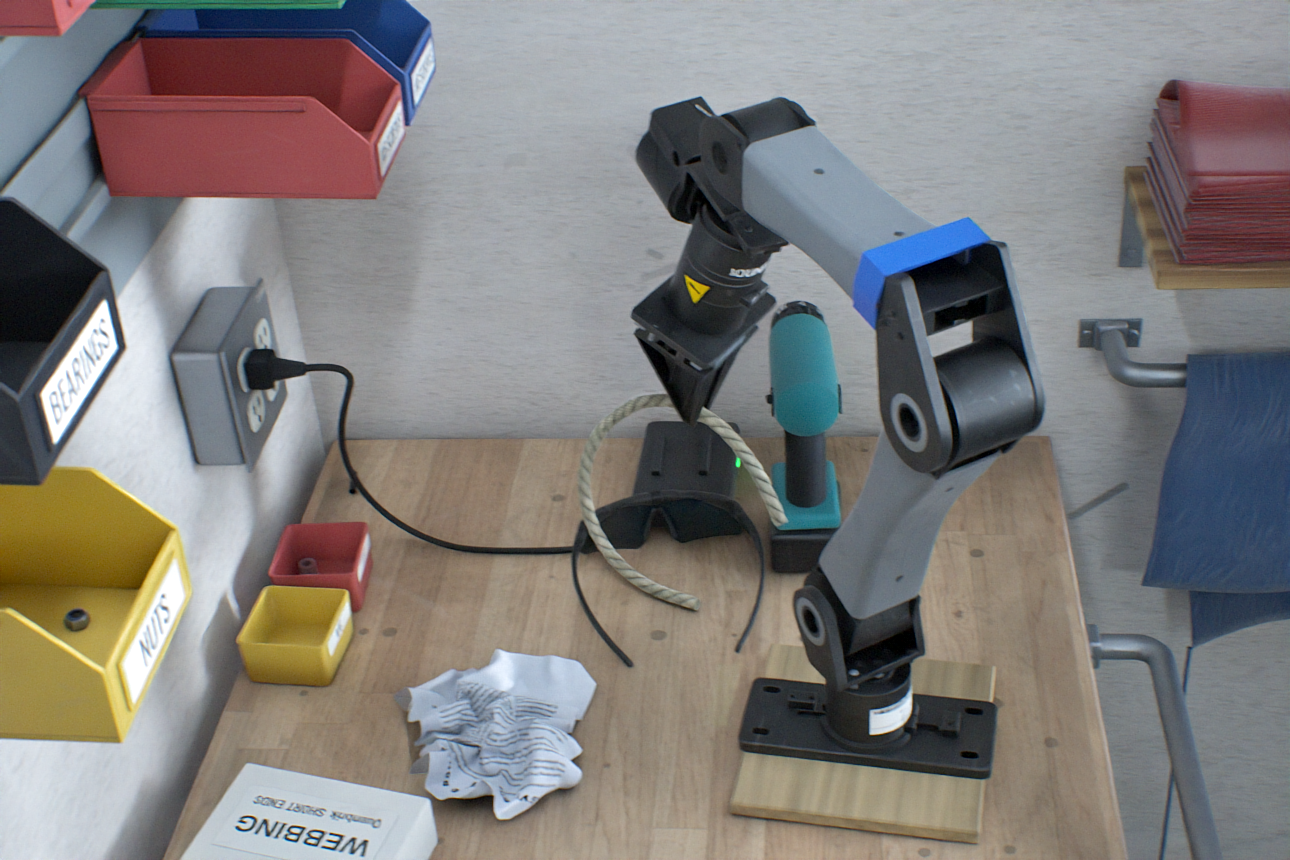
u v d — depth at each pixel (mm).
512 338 1698
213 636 1472
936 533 1208
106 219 1252
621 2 1500
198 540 1439
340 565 1581
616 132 1568
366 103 1288
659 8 1500
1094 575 1796
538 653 1468
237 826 1264
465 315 1688
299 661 1436
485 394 1737
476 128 1578
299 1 1130
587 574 1551
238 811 1276
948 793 1289
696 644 1464
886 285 1036
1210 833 1274
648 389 1717
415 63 1323
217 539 1483
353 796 1282
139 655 792
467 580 1555
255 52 1273
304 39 1265
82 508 838
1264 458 1581
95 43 1236
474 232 1637
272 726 1416
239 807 1279
